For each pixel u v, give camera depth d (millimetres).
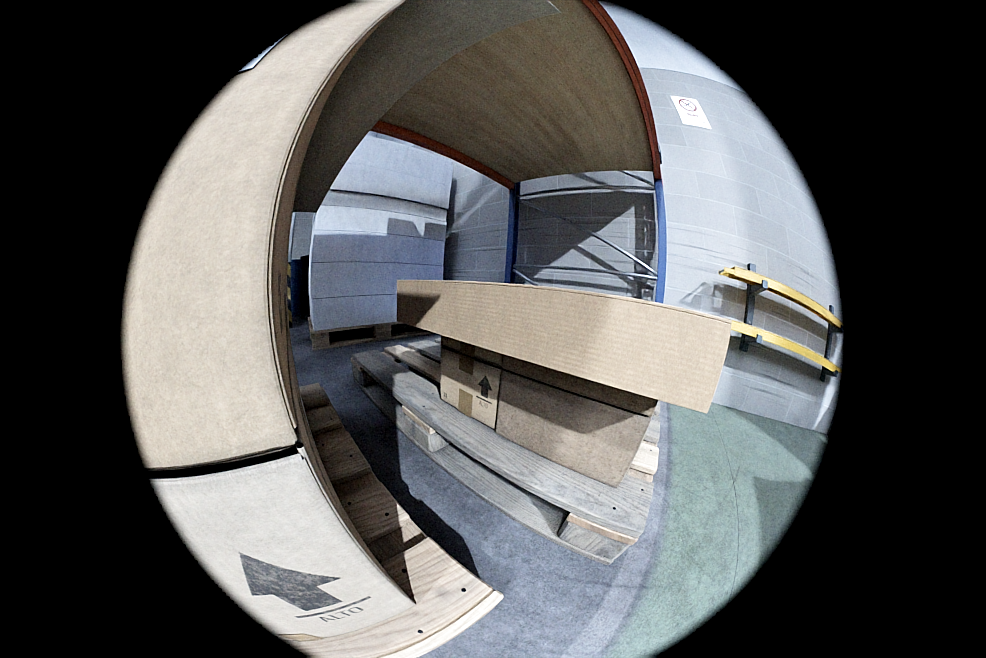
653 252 1004
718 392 795
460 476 501
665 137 678
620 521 240
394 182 1450
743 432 483
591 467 351
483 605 131
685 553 173
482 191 1759
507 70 363
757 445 355
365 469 350
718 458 421
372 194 1381
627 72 210
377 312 1668
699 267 819
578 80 345
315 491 55
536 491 344
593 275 1293
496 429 504
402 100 511
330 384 924
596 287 1294
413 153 1467
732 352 722
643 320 200
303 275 2346
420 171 1576
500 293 324
